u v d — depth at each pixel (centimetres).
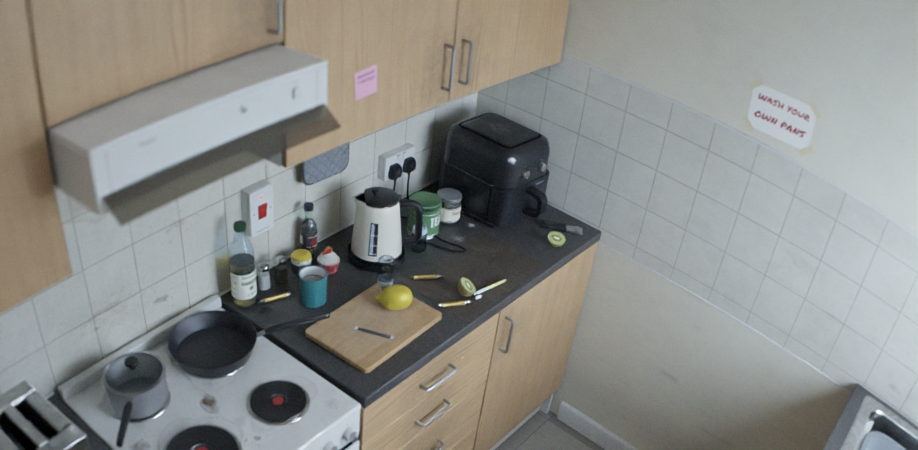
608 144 245.2
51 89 121.3
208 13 135.6
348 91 177.1
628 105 231.1
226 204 214.1
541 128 260.4
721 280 242.4
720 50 196.4
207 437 195.4
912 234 181.6
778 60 184.5
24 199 130.6
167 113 129.5
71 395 204.1
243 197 215.6
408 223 255.5
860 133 178.0
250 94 138.7
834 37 166.8
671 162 232.0
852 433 205.0
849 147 183.3
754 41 186.5
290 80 143.7
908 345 200.4
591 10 218.9
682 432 288.7
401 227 260.0
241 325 220.2
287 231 239.5
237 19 141.5
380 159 251.0
